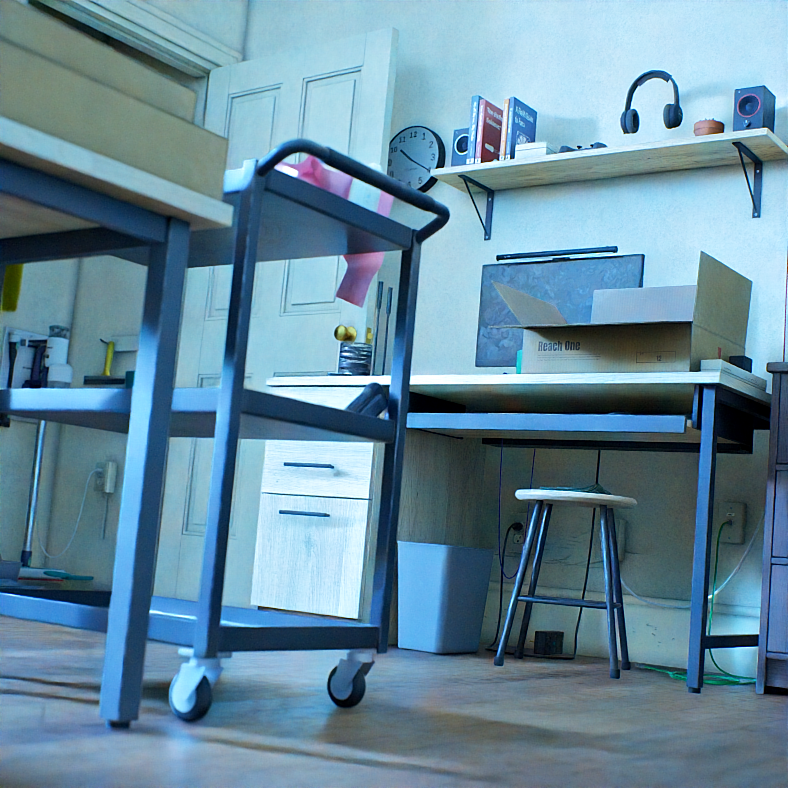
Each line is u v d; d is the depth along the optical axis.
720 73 3.784
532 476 3.862
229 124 4.752
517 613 3.897
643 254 3.608
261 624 2.247
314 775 1.482
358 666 2.081
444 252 4.287
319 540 3.540
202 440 4.579
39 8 5.240
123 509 1.732
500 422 3.242
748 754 1.954
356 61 4.380
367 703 2.193
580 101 4.059
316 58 4.504
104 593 2.419
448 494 3.781
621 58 3.993
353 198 2.144
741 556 3.529
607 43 4.032
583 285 3.701
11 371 5.072
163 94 1.731
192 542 4.525
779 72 3.674
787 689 3.114
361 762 1.598
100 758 1.468
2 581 4.474
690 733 2.151
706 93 3.802
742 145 3.531
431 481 3.708
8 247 1.990
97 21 4.458
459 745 1.807
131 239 1.820
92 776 1.360
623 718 2.286
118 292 5.235
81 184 1.641
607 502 3.171
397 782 1.483
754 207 3.637
